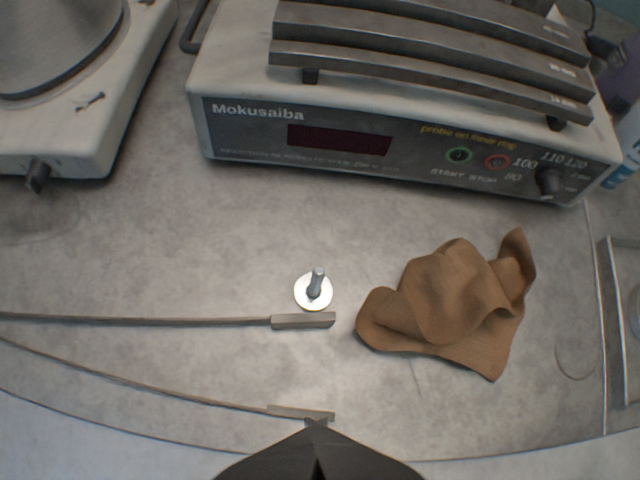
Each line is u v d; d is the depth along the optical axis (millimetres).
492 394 325
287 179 387
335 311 342
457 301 302
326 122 315
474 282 299
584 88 276
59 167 324
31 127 308
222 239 356
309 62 272
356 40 270
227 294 338
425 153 342
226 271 346
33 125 309
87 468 318
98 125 318
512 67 273
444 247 350
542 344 348
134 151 382
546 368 338
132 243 345
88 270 330
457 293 305
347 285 352
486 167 351
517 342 346
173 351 313
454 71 275
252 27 314
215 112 308
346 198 385
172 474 332
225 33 309
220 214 366
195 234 355
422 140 326
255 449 290
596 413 322
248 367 316
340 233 371
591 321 362
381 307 321
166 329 320
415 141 328
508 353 333
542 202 412
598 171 330
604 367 344
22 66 273
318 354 327
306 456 88
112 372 298
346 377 321
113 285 328
